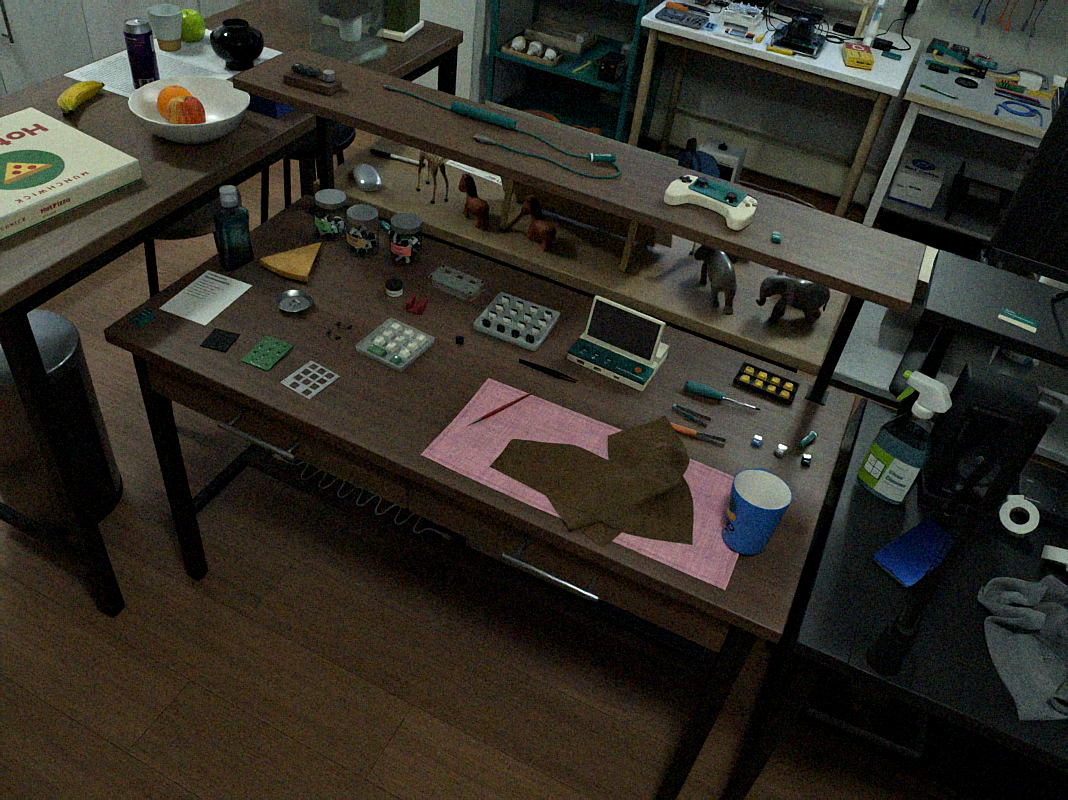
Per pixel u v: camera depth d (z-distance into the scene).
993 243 1.295
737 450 1.545
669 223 1.436
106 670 1.915
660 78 3.993
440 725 1.909
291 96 1.630
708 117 3.943
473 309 1.767
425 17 3.643
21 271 1.446
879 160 3.774
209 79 1.895
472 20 3.559
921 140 3.652
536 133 1.621
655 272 1.903
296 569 2.168
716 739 1.953
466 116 1.643
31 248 1.496
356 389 1.556
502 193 2.085
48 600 2.026
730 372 1.706
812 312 1.801
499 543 1.474
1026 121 2.863
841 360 1.741
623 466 1.478
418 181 2.032
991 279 1.411
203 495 2.014
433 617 2.109
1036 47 3.278
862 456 1.569
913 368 1.713
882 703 1.249
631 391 1.633
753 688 2.058
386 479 1.512
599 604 1.882
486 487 1.418
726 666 1.409
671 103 3.894
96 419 2.084
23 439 1.936
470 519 1.472
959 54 3.118
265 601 2.091
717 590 1.315
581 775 1.859
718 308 1.828
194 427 2.484
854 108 3.697
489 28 3.698
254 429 1.604
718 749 1.935
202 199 1.775
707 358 1.731
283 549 2.208
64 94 1.847
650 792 1.847
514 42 3.676
